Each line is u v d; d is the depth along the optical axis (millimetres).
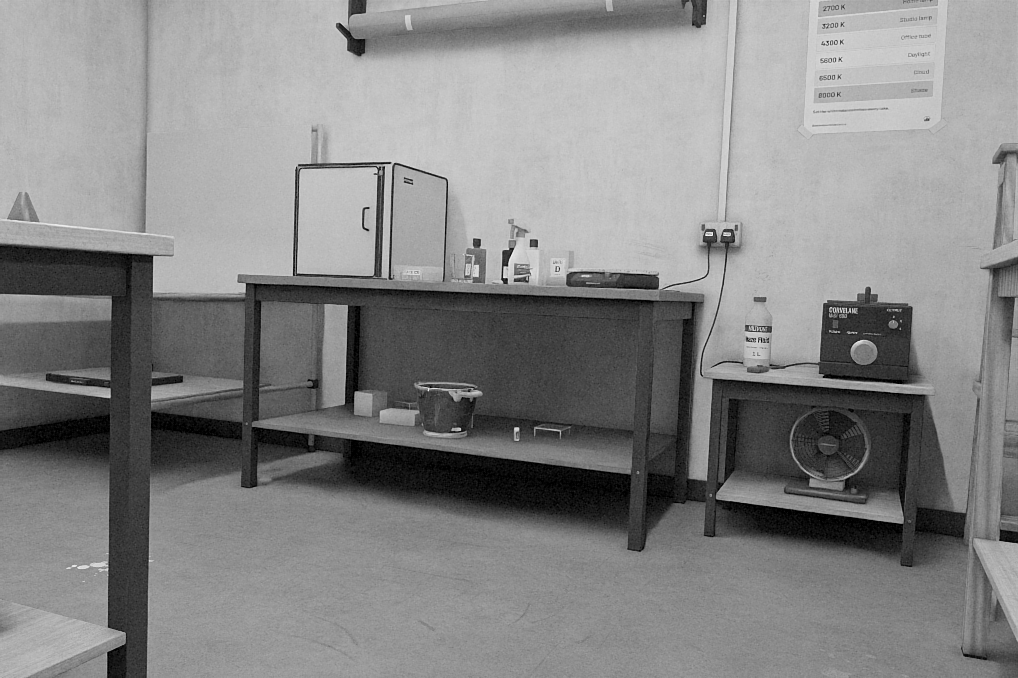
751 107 2940
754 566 2337
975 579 1774
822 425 2603
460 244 3406
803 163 2880
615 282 2582
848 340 2443
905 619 1987
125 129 3928
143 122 4022
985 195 2670
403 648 1713
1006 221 2178
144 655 1255
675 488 3024
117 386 1209
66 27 3611
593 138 3169
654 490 3119
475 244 3126
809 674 1671
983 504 1763
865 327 2424
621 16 3108
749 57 2935
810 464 2656
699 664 1696
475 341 3397
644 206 3103
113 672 1235
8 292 1030
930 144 2725
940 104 2708
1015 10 2618
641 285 2674
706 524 2612
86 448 3543
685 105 3029
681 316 2811
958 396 2723
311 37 3648
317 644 1715
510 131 3300
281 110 3726
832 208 2849
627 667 1669
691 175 3031
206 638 1722
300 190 3137
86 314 3794
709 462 2601
